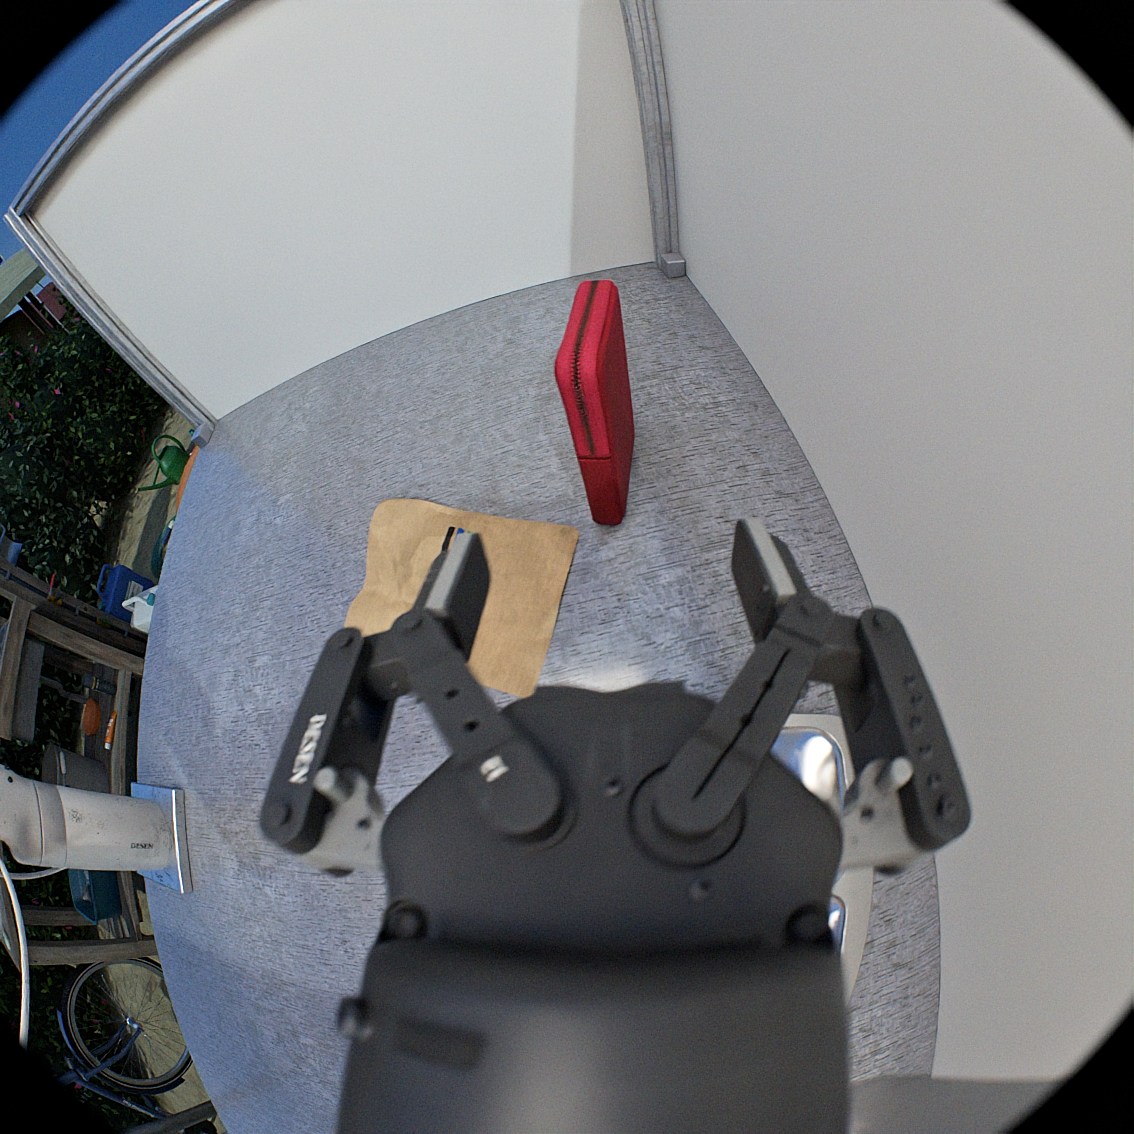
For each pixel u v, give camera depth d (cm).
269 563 44.7
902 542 24.8
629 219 48.5
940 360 16.3
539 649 34.4
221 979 24.2
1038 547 12.6
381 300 53.9
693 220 41.8
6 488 105.8
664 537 36.5
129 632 142.3
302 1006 23.1
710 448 39.3
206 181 28.1
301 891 28.7
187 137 21.3
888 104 9.3
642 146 38.3
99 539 188.1
